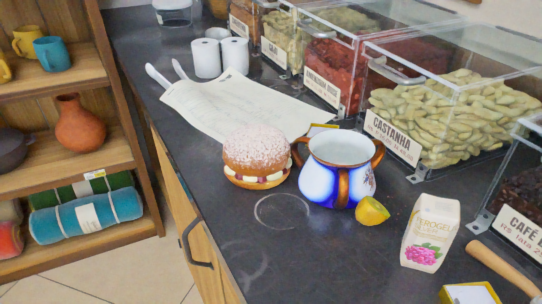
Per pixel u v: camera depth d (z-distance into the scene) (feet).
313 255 1.560
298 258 1.547
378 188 1.893
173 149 2.150
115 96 3.809
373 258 1.549
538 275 1.487
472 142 2.001
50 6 4.078
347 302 1.390
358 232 1.661
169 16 4.126
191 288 4.663
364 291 1.427
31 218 4.558
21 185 3.983
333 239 1.628
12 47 4.155
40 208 4.868
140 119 5.290
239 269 1.503
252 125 1.841
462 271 1.500
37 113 4.676
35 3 4.005
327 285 1.447
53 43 3.541
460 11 2.568
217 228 1.676
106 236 4.902
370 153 1.718
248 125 1.841
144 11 4.268
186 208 2.803
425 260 1.436
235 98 2.631
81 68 3.782
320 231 1.664
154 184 6.197
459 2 2.554
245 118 2.414
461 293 1.353
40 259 4.623
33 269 4.733
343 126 2.354
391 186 1.906
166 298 4.544
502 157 2.105
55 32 4.243
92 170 4.193
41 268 4.778
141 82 2.831
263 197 1.837
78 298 4.539
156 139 3.221
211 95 2.611
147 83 2.818
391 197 1.841
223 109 2.495
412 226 1.376
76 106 4.140
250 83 2.819
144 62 3.128
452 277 1.478
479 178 1.959
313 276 1.479
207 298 3.526
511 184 1.544
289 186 1.902
